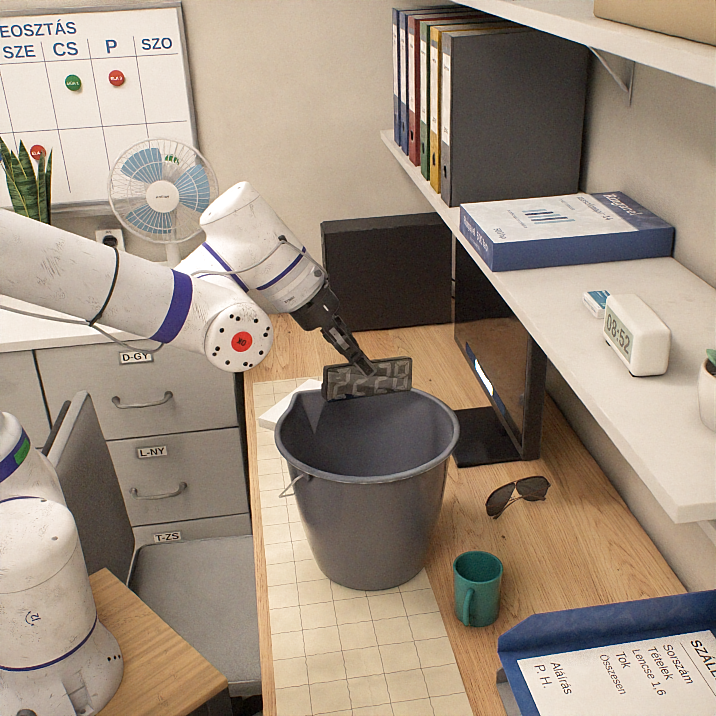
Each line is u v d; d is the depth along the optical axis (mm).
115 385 2108
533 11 1075
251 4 2199
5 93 2196
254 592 1894
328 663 1339
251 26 2223
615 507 1665
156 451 2206
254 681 1686
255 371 2225
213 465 2252
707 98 1257
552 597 1454
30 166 2088
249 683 1683
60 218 2373
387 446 1603
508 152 1659
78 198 2341
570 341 1144
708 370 953
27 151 2267
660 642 1264
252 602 1869
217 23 2208
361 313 2381
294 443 1509
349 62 2298
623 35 837
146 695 1251
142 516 2291
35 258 1007
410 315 2405
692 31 764
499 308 1670
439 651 1353
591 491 1713
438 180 1757
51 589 1127
